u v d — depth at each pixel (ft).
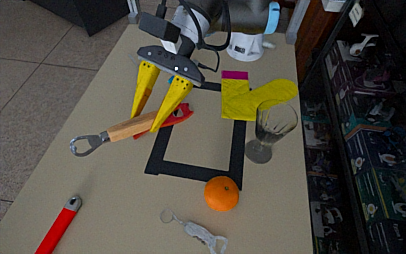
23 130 4.400
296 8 2.220
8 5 6.932
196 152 1.653
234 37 2.155
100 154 1.621
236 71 2.152
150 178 1.530
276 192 1.501
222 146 1.689
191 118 1.828
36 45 5.882
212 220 1.389
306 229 1.376
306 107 3.968
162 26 0.917
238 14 1.406
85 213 1.390
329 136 3.444
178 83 1.166
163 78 2.079
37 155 4.107
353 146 2.328
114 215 1.388
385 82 2.525
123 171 1.552
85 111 1.836
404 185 1.826
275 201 1.467
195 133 1.747
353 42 2.987
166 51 1.183
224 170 1.579
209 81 2.075
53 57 5.636
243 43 2.124
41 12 6.767
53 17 6.637
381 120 2.350
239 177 1.552
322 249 2.799
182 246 1.303
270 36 2.505
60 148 1.638
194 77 1.143
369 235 1.930
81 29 6.341
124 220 1.374
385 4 1.966
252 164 1.612
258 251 1.300
